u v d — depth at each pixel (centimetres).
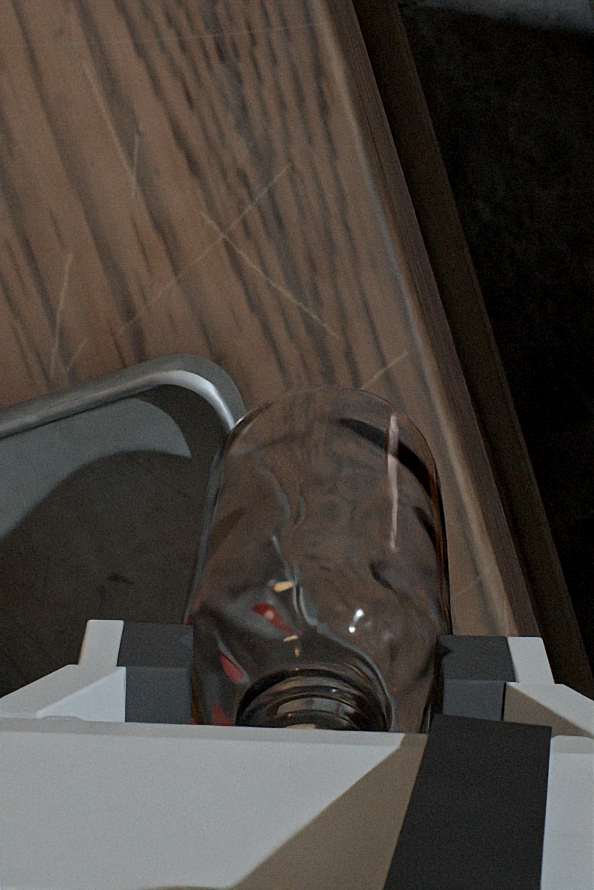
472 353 113.7
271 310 41.0
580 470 131.1
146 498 42.1
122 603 42.9
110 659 27.0
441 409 41.3
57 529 42.5
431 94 124.6
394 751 23.1
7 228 41.0
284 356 41.2
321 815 21.7
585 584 133.5
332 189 40.1
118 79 39.8
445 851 19.0
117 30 39.5
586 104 123.8
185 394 41.3
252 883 20.4
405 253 40.8
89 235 40.9
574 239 126.5
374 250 40.4
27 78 40.0
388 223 40.2
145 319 41.3
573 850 21.3
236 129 39.9
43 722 23.5
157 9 39.3
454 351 44.8
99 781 22.1
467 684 27.0
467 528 42.0
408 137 110.3
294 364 41.3
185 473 41.8
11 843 20.9
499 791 21.1
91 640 27.5
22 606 43.2
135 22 39.4
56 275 41.2
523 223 126.5
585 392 129.3
